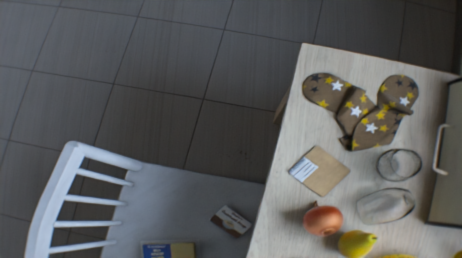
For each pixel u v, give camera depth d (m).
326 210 0.906
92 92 1.780
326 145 0.999
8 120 1.759
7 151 1.736
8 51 1.812
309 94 1.013
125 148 1.740
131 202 1.256
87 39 1.820
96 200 1.061
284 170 0.989
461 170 0.903
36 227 0.830
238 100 1.775
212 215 1.251
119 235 1.239
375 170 0.989
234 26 1.830
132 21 1.834
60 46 1.815
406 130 1.005
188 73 1.794
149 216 1.249
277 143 1.000
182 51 1.810
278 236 0.964
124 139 1.746
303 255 0.956
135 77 1.790
